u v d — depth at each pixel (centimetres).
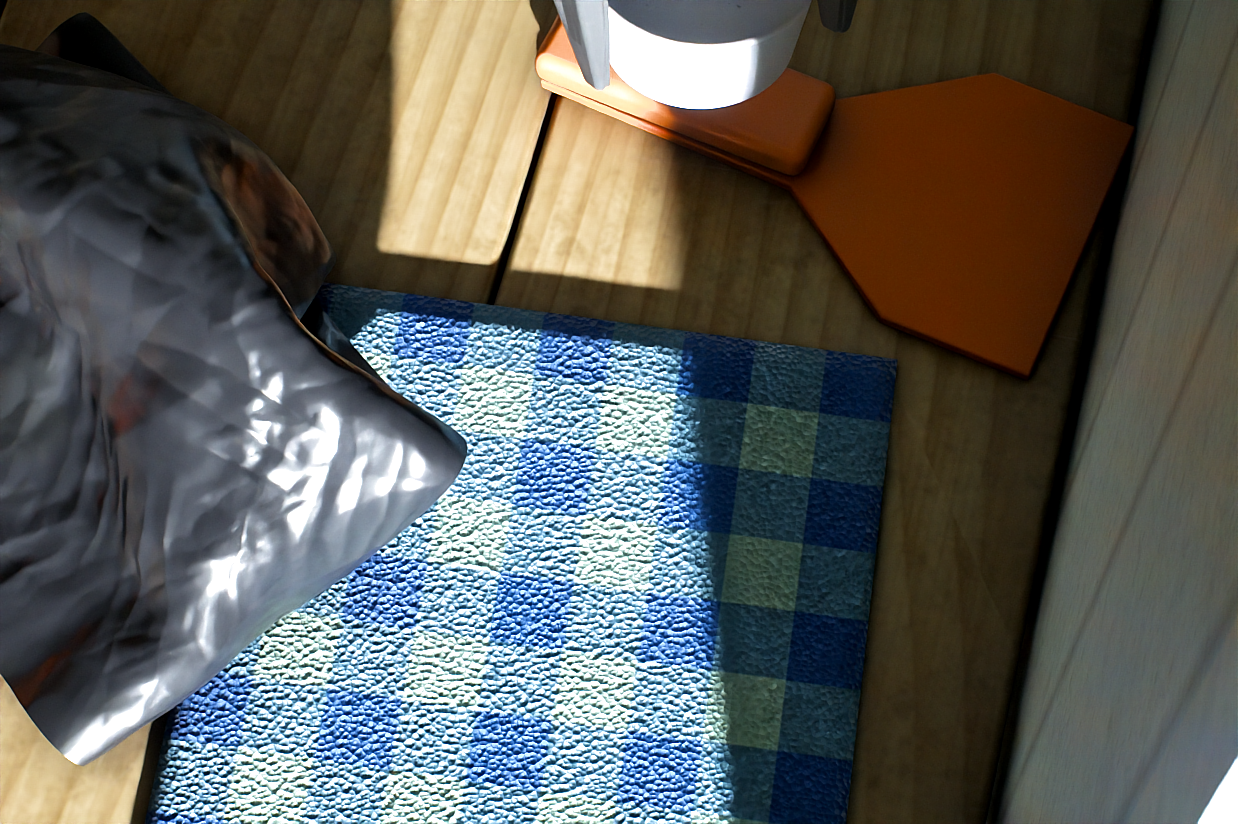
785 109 86.8
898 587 82.0
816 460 83.3
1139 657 52.2
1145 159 81.7
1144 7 90.6
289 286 82.1
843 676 80.5
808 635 81.0
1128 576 57.9
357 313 85.0
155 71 88.8
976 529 82.8
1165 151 74.7
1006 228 86.6
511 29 89.7
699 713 80.0
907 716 80.4
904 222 86.6
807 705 80.1
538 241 86.5
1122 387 70.8
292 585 78.7
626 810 78.7
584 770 79.2
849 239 86.4
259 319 76.5
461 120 88.3
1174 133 73.1
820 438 83.6
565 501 82.6
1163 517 53.7
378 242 86.4
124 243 77.4
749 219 87.0
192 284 76.8
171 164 78.4
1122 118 88.9
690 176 87.6
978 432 84.2
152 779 79.1
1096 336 85.2
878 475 83.1
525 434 83.5
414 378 84.1
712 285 86.0
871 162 87.5
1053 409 84.5
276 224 81.8
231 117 88.2
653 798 78.9
